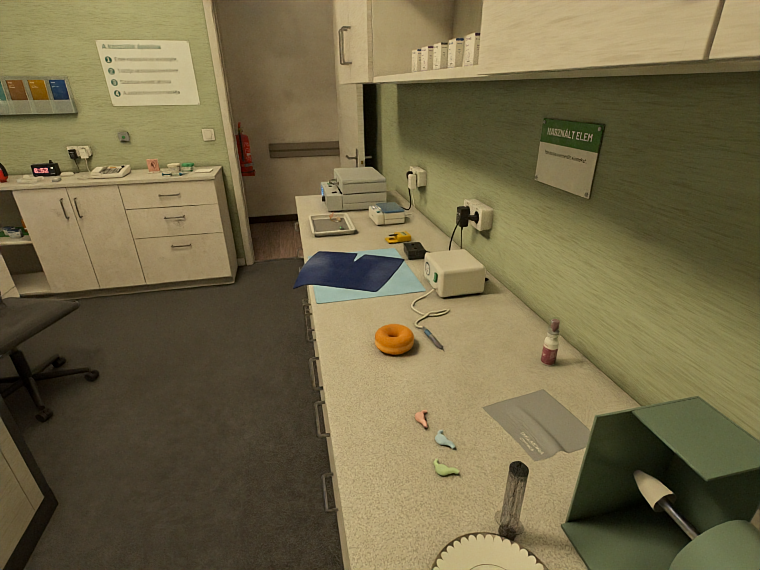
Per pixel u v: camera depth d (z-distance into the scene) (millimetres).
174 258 3134
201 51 2988
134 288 3229
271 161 4630
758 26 268
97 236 2948
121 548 1438
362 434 737
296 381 2245
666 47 333
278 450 1819
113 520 1531
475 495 625
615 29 380
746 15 274
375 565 535
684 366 697
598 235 862
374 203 2073
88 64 2875
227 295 3187
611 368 866
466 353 956
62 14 2734
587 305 919
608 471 549
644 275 758
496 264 1320
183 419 1996
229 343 2587
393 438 728
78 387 2219
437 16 1401
